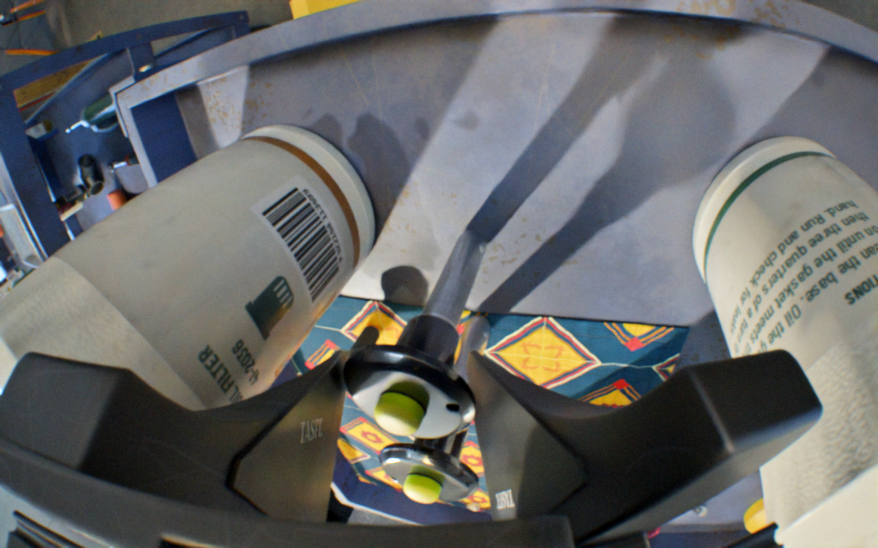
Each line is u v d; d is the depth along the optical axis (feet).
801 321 0.233
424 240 0.715
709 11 0.271
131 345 0.303
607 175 0.533
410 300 0.818
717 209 0.438
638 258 0.589
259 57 0.465
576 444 0.180
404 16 0.383
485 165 0.592
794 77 0.339
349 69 0.568
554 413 0.221
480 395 0.391
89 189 2.886
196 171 0.487
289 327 0.501
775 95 0.368
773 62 0.345
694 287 0.579
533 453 0.234
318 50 0.562
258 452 0.190
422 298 0.803
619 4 0.305
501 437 0.311
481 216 0.647
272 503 0.202
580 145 0.523
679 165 0.483
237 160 0.524
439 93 0.548
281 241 0.492
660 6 0.290
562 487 0.186
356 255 0.674
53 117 2.835
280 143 0.590
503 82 0.509
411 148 0.617
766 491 0.227
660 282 0.598
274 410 0.234
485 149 0.577
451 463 0.469
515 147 0.559
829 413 0.167
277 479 0.214
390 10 0.383
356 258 0.680
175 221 0.400
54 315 0.265
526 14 0.440
